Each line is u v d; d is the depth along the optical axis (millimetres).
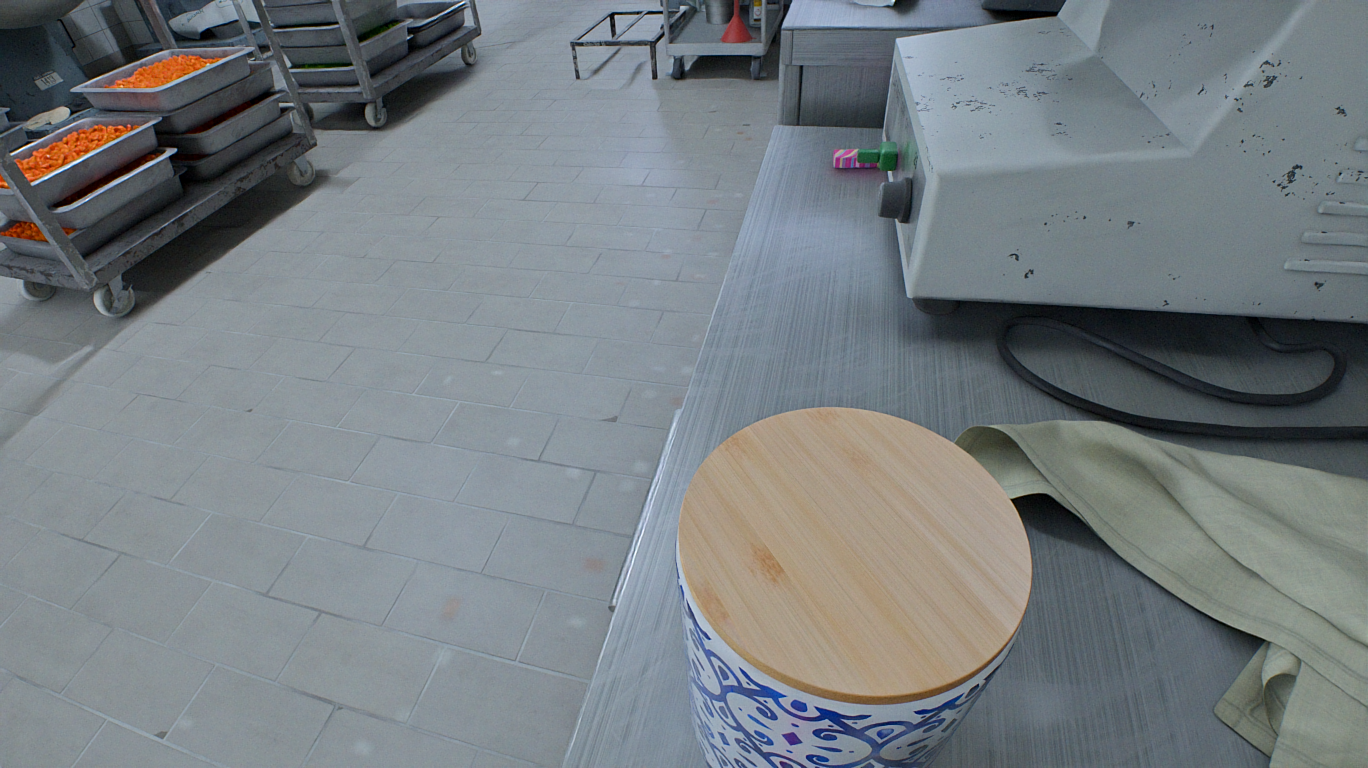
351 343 1889
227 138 2366
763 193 641
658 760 276
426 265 2174
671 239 2153
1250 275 399
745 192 2351
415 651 1173
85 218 1966
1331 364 406
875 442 216
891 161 543
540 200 2448
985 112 448
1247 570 307
